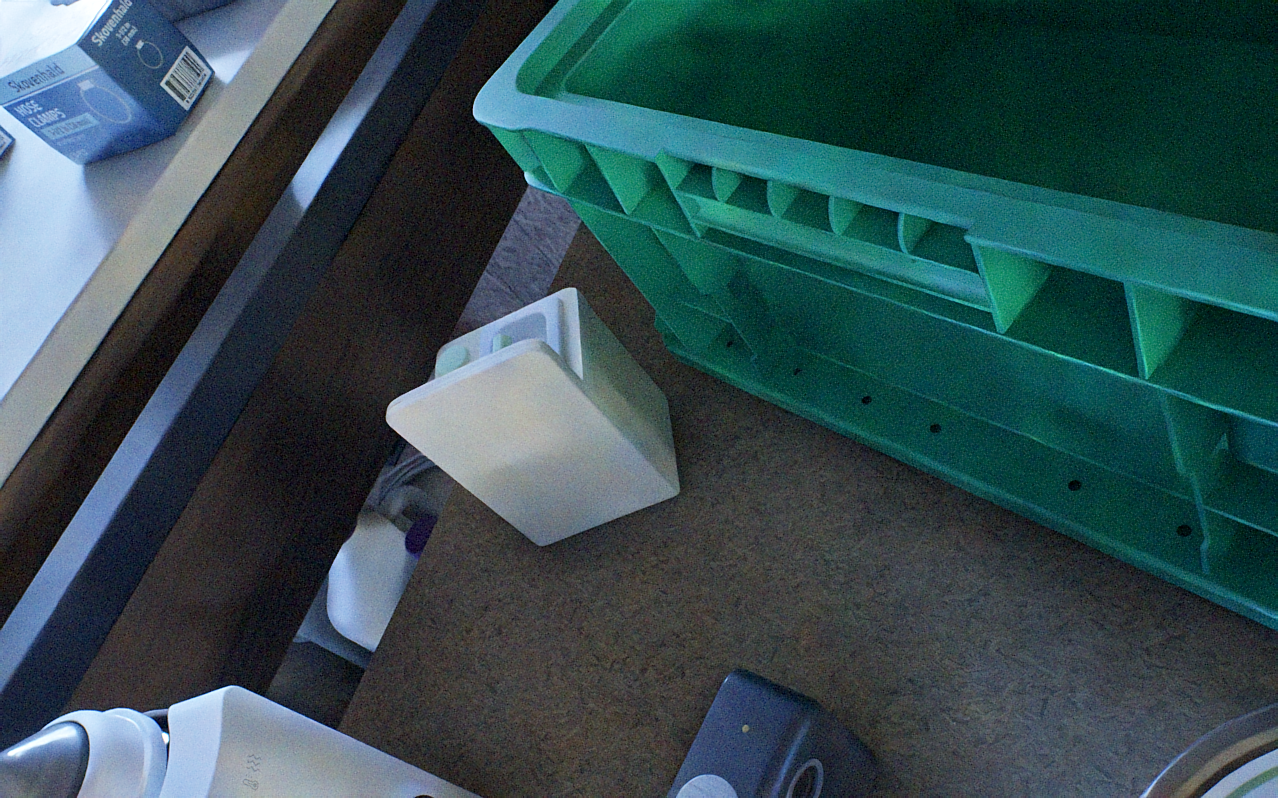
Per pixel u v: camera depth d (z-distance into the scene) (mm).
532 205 1697
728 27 489
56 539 549
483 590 548
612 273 643
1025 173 515
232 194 625
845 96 556
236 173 627
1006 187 286
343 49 687
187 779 330
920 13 573
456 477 491
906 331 408
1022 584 408
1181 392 258
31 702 450
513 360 433
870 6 546
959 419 436
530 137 424
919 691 404
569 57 449
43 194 674
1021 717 380
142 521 487
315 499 680
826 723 352
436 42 624
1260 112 467
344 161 573
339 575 1080
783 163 320
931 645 412
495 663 516
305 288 555
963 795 375
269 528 653
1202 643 364
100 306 560
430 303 755
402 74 604
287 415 661
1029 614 400
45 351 538
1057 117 525
